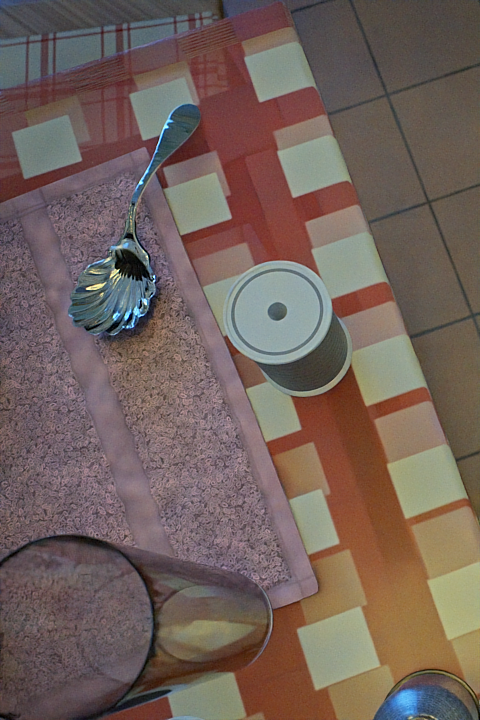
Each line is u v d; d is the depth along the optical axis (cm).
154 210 45.1
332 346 39.9
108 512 41.7
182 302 44.0
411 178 129.1
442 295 125.0
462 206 128.0
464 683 39.8
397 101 131.9
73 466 42.2
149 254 43.7
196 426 42.6
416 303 124.8
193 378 43.1
